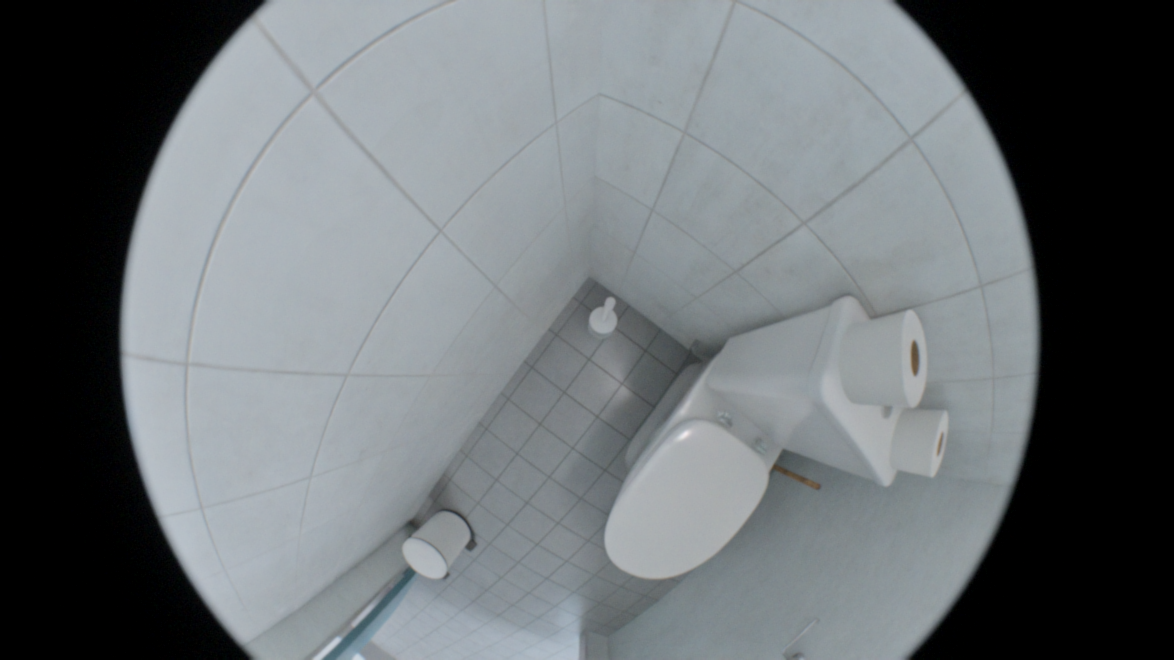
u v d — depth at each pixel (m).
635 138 0.323
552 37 0.144
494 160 0.238
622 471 0.966
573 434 0.989
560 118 0.264
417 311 0.294
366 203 0.145
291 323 0.130
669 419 0.620
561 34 0.146
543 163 0.313
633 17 0.135
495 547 0.919
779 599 0.411
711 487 0.522
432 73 0.106
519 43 0.131
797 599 0.352
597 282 1.064
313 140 0.072
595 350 1.030
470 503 0.949
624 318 1.044
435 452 0.706
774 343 0.385
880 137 0.079
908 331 0.131
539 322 0.867
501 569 0.900
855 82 0.058
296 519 0.182
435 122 0.146
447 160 0.187
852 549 0.321
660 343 1.030
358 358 0.234
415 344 0.330
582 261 0.834
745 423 0.589
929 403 0.176
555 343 1.035
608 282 0.986
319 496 0.236
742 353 0.484
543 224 0.444
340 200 0.122
